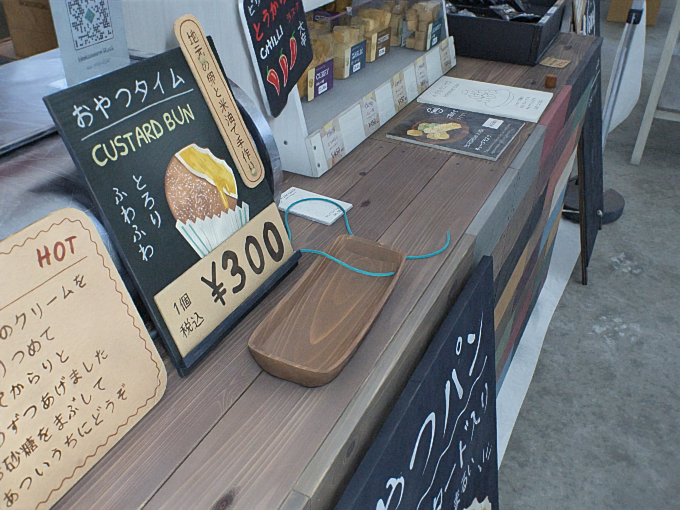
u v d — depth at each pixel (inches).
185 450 19.82
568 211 86.04
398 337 24.46
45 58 27.31
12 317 17.44
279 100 29.18
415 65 45.98
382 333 24.64
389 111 42.74
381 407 23.11
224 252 24.26
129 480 18.87
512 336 58.73
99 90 20.22
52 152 20.56
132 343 20.64
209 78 24.23
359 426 21.19
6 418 17.13
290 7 28.66
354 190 34.42
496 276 40.06
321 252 27.03
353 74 44.65
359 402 21.63
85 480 18.85
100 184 20.00
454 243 30.19
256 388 22.07
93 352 19.44
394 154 38.39
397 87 43.54
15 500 17.20
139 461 19.44
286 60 29.14
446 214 32.48
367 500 21.05
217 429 20.54
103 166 20.14
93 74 24.82
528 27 52.18
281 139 35.29
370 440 22.93
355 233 30.73
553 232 68.90
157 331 22.14
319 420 20.94
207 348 22.82
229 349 23.68
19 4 52.95
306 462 19.54
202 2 33.40
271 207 26.79
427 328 26.49
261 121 26.69
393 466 22.85
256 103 34.89
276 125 34.99
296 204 32.64
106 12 24.67
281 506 18.26
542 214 54.52
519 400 63.68
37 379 17.91
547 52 57.15
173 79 22.85
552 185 55.62
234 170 25.18
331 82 41.76
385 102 42.16
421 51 49.70
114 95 20.68
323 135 35.53
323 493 19.55
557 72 52.40
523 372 67.05
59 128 19.05
